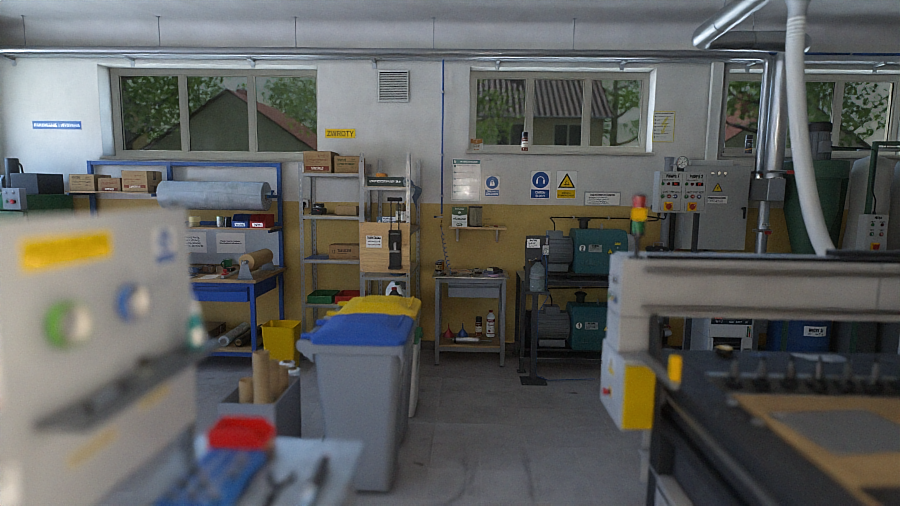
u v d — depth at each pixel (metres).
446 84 5.072
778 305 2.347
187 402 1.523
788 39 2.950
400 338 2.666
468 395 4.219
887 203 4.580
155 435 1.368
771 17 4.671
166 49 4.877
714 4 4.368
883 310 2.322
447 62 5.046
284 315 5.406
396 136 5.147
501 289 5.221
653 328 2.337
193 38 5.080
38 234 0.984
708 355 2.625
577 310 4.825
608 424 3.729
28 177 4.859
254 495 1.290
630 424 2.309
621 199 5.167
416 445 3.385
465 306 5.344
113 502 2.733
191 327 1.431
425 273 5.312
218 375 4.587
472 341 4.946
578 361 4.749
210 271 4.848
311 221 5.241
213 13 4.772
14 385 0.937
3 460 0.917
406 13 4.699
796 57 2.925
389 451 2.800
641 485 2.959
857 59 4.839
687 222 4.971
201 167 5.236
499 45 5.014
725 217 4.956
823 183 4.537
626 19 4.780
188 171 5.244
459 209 5.062
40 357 0.993
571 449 3.361
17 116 5.220
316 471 1.354
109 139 5.335
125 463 1.248
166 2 4.502
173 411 1.451
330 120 5.144
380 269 4.362
